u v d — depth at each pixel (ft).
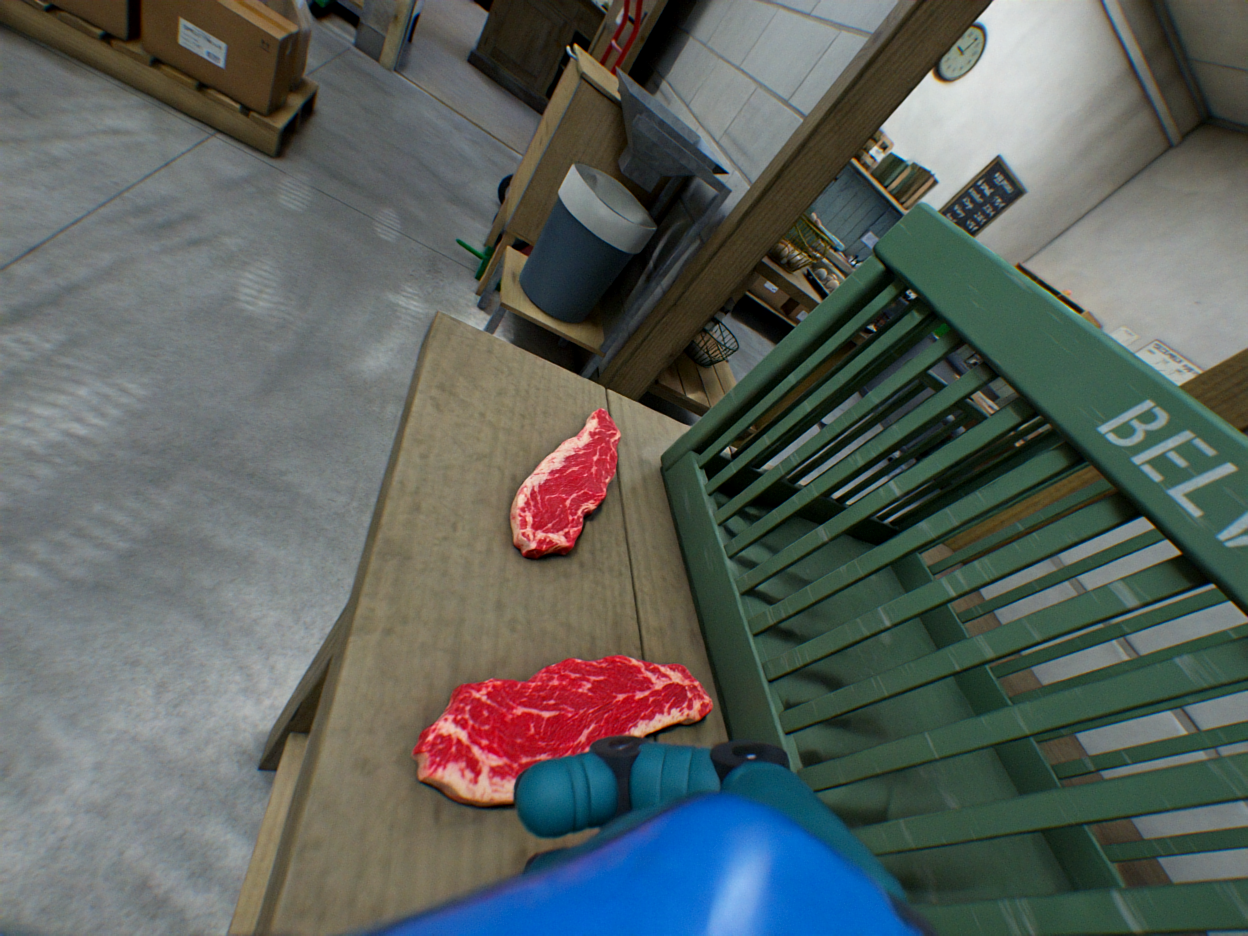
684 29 7.809
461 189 8.325
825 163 4.191
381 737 0.547
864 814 0.850
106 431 3.085
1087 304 12.775
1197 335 10.868
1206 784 0.413
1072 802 0.473
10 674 2.257
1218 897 0.393
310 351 4.384
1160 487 0.477
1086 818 0.462
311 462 3.736
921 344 14.791
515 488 0.895
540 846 0.569
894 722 1.067
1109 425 0.520
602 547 0.928
